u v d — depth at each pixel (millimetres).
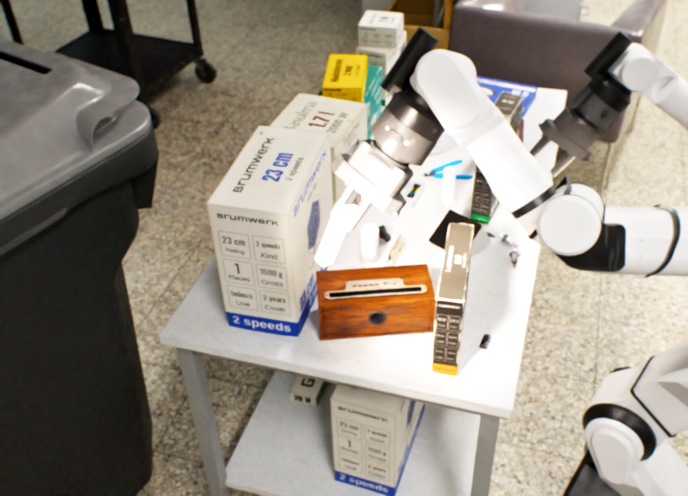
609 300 2633
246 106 3809
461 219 1631
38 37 4519
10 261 1392
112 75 1547
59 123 1402
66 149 1399
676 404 1402
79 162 1395
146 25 4640
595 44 2691
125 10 3301
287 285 1379
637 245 958
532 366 2402
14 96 1419
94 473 1856
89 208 1509
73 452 1756
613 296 2648
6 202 1299
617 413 1478
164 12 4798
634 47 1467
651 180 3203
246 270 1380
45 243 1446
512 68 2880
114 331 1715
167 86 3997
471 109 978
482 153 1012
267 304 1422
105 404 1789
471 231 1414
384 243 1688
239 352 1438
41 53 1520
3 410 1519
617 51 1445
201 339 1466
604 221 1061
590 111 1479
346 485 1804
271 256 1343
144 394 2082
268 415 1973
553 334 2510
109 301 1663
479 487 1507
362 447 1695
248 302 1432
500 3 2997
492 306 1519
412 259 1641
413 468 1837
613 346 2463
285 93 3910
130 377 1839
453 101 982
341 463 1762
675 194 3119
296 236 1346
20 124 1356
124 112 1541
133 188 1615
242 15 4739
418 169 1922
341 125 1636
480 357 1412
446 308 1279
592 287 2687
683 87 1453
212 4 4891
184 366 1549
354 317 1416
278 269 1359
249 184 1347
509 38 2823
